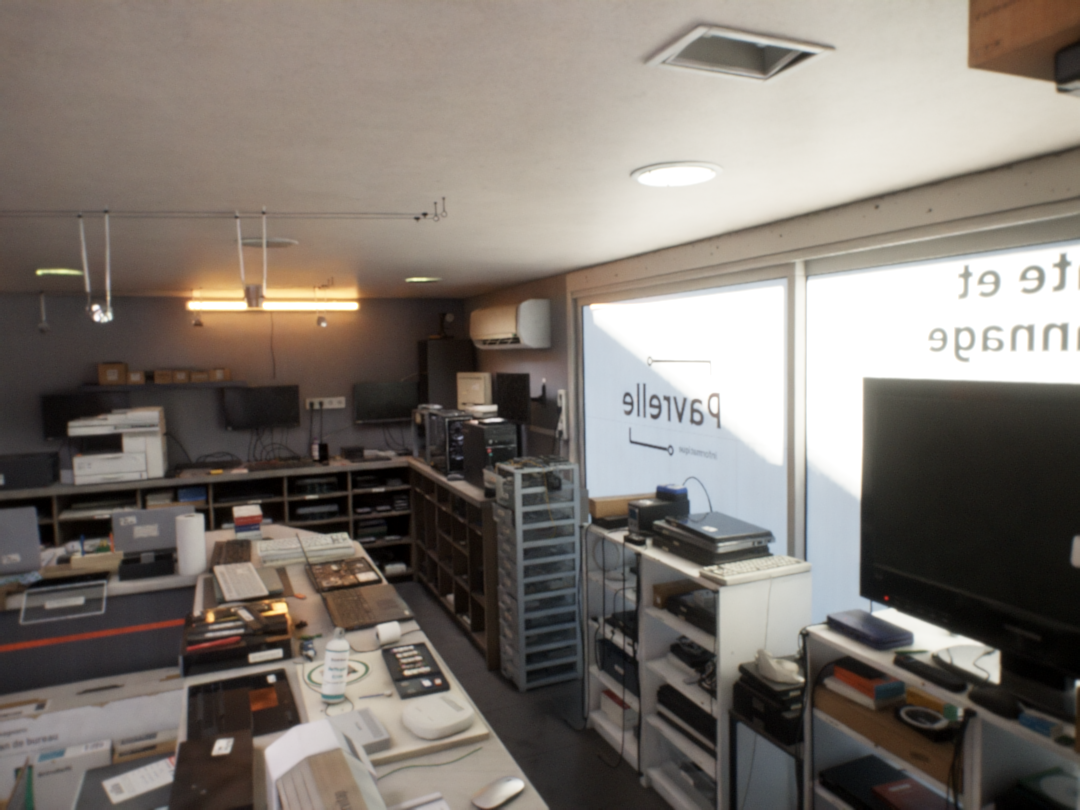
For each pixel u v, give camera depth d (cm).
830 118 146.0
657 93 129.3
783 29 104.2
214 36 102.3
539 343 453.2
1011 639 167.8
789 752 215.3
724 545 258.2
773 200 227.8
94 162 166.3
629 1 94.7
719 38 115.0
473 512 429.9
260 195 204.4
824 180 201.4
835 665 201.6
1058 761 168.7
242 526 338.5
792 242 258.9
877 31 105.6
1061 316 186.3
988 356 204.7
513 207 229.7
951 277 213.9
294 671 197.9
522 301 455.1
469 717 162.5
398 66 114.5
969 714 157.6
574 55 111.8
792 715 218.1
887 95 133.1
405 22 99.3
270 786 126.9
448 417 462.2
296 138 151.4
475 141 156.4
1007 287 198.8
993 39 54.5
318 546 303.9
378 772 149.3
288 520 533.8
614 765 308.1
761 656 230.4
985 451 171.9
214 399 548.0
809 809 207.5
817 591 269.4
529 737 331.9
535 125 146.2
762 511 287.8
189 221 241.1
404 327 600.7
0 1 91.0
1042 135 161.6
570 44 107.7
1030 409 161.8
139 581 280.8
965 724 158.5
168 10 94.4
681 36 105.3
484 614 436.3
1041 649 161.6
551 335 456.5
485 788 139.5
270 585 265.1
